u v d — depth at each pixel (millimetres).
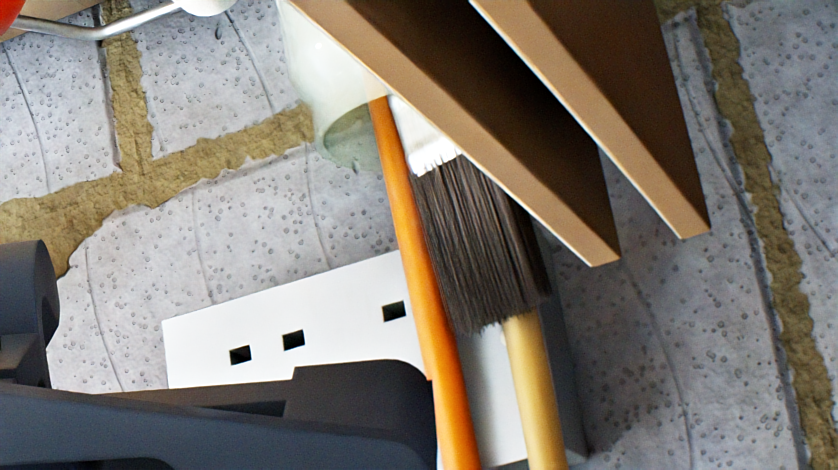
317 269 654
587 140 432
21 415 166
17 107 762
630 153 363
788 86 563
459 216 556
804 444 525
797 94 560
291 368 608
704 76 583
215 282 678
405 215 578
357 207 651
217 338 629
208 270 682
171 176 705
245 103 694
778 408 534
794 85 562
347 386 175
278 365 611
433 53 324
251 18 704
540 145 381
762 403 538
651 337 569
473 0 292
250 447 161
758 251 554
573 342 585
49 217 734
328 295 608
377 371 178
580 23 331
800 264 543
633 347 572
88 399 165
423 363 566
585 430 573
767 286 548
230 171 689
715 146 574
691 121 582
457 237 557
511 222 541
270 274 665
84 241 720
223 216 685
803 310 538
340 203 656
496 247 545
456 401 554
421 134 571
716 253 563
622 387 570
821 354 530
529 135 375
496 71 365
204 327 633
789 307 542
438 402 557
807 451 523
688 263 568
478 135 346
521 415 541
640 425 562
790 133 558
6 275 208
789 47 566
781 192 554
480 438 559
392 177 584
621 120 346
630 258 582
